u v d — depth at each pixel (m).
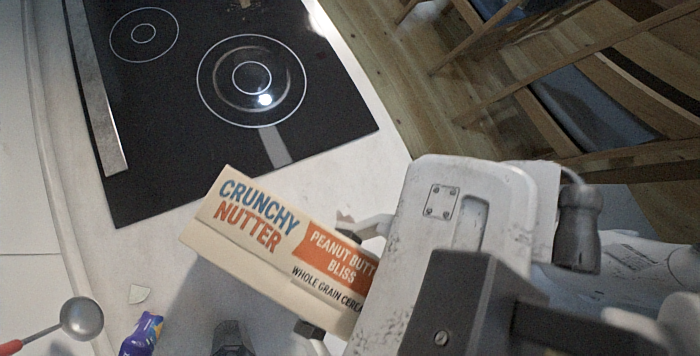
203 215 0.204
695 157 1.318
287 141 0.527
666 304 0.094
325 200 0.505
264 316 0.464
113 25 0.605
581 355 0.060
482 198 0.134
